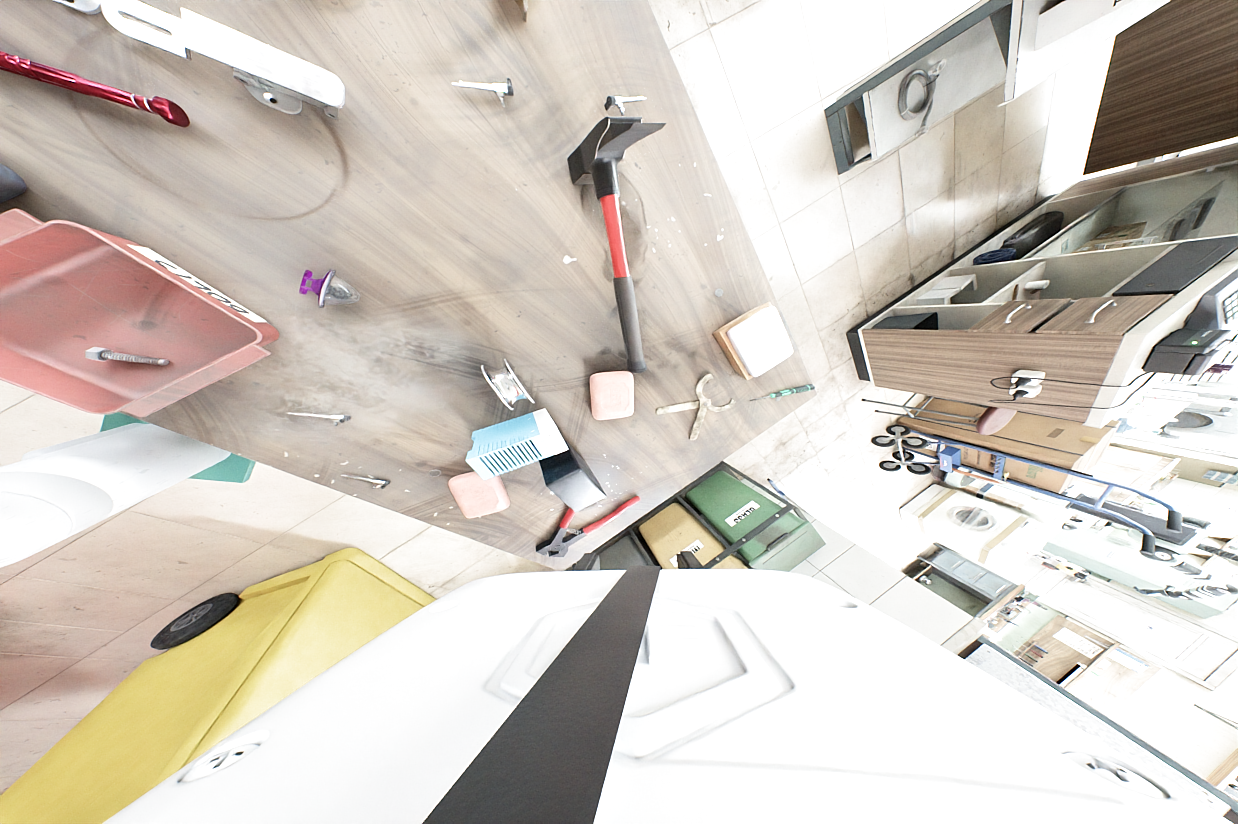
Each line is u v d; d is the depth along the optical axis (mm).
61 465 264
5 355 215
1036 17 787
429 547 1387
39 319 221
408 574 1408
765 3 974
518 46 252
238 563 1120
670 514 1711
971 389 1495
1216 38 1281
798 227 1371
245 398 285
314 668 892
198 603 1129
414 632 51
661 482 545
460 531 435
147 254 217
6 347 218
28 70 177
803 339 1688
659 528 1667
